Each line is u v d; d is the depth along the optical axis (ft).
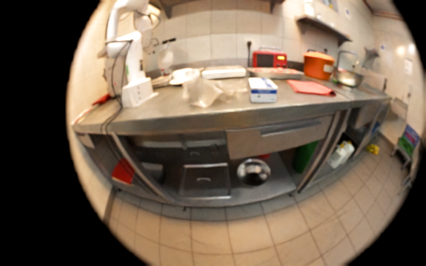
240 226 1.778
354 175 2.449
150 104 0.915
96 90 1.192
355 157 3.094
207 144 3.722
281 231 1.573
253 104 0.886
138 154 2.614
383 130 3.485
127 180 1.496
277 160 3.039
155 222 1.250
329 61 1.962
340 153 2.812
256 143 1.144
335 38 2.817
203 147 3.472
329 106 1.004
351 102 1.096
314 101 0.972
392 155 1.970
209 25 2.169
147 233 0.781
